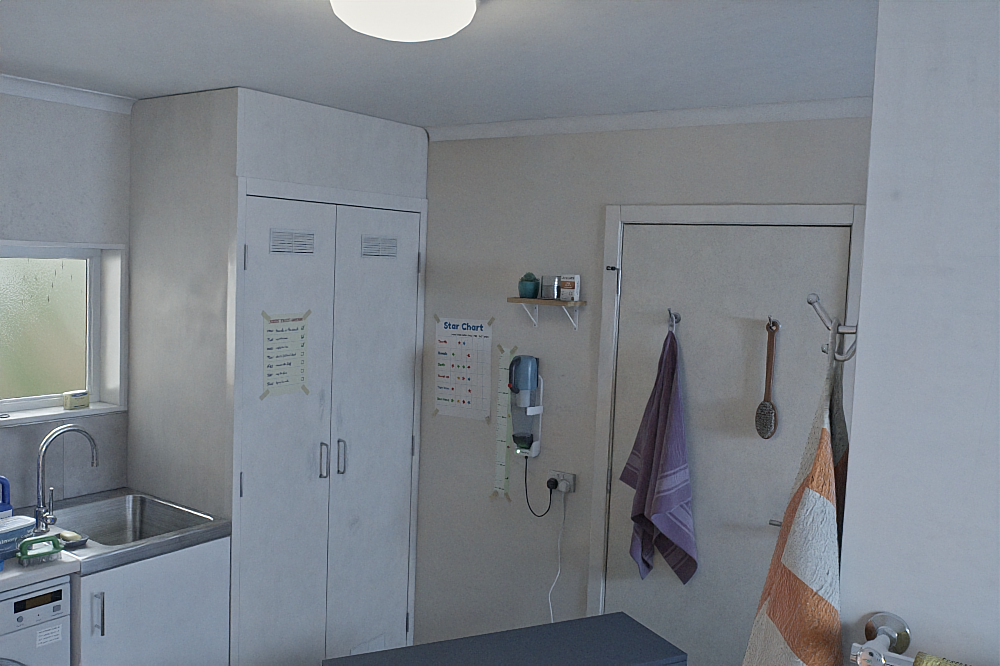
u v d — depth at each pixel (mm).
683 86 2711
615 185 3303
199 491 3186
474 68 2577
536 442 3511
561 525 3494
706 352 3124
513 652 2539
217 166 3061
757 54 2269
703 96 2855
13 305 3195
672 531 3103
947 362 845
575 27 2084
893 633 869
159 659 2878
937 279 848
